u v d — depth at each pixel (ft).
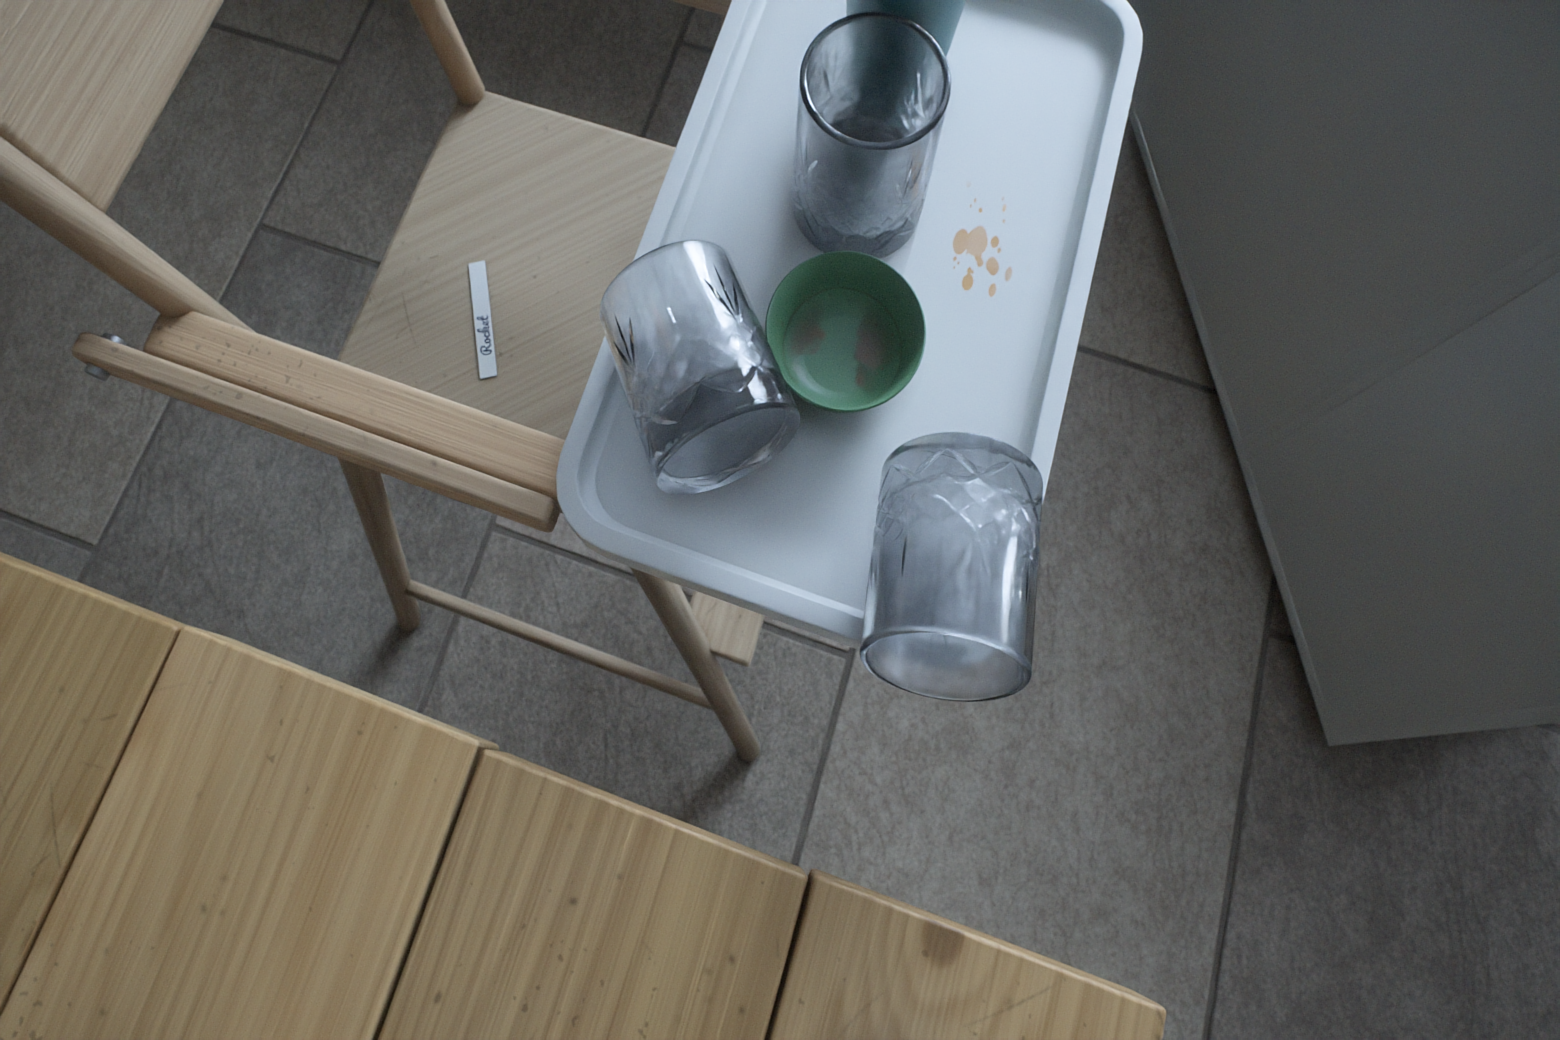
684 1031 1.306
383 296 2.359
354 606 4.006
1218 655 3.876
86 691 1.454
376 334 2.330
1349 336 3.302
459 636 3.962
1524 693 2.805
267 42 4.858
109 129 1.526
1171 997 3.524
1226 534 4.018
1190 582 3.964
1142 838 3.684
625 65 4.759
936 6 1.470
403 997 1.324
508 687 3.899
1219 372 4.045
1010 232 1.707
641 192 2.428
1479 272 2.783
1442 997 3.507
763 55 1.826
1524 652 2.788
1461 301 2.849
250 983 1.332
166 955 1.344
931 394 1.621
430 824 1.388
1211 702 3.824
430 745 1.420
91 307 4.434
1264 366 3.756
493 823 1.388
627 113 4.677
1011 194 1.729
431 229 2.411
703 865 1.366
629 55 4.775
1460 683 3.022
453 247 2.394
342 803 1.399
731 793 3.765
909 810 3.732
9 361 4.363
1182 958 3.561
